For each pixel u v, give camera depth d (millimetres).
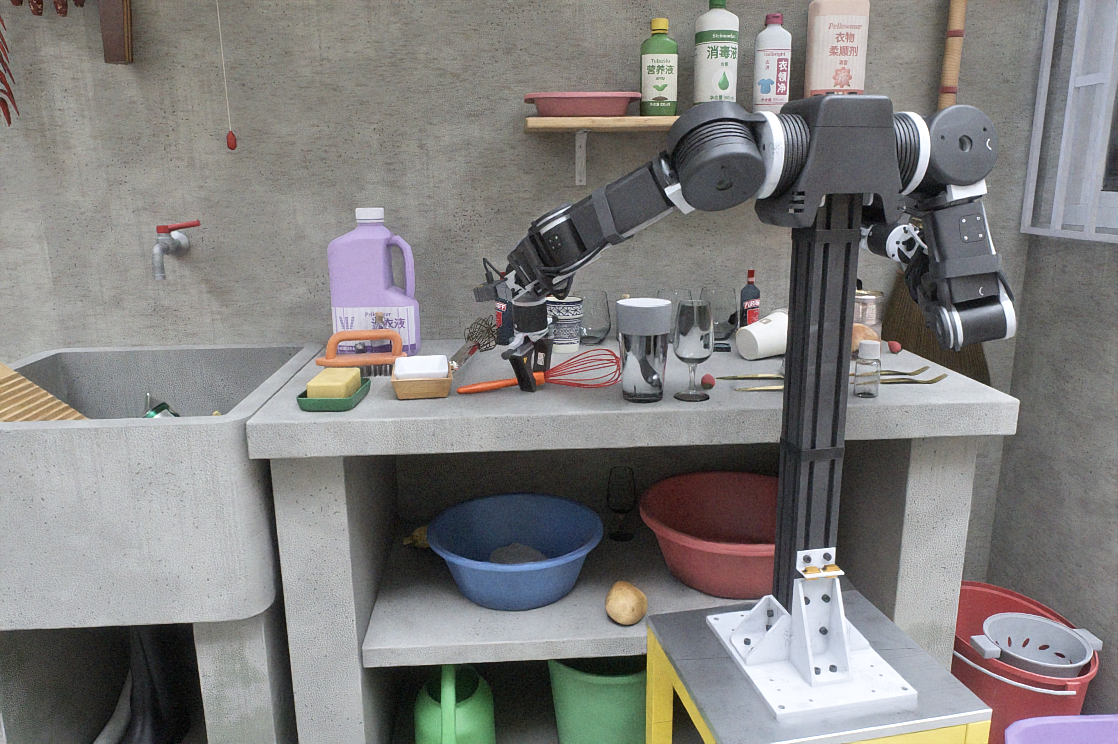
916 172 982
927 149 973
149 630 1589
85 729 1600
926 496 1350
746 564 1456
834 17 1569
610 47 1670
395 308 1580
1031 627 1630
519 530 1708
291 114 1663
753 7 1669
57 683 1506
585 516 1628
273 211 1706
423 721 1513
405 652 1381
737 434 1249
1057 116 1731
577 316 1613
